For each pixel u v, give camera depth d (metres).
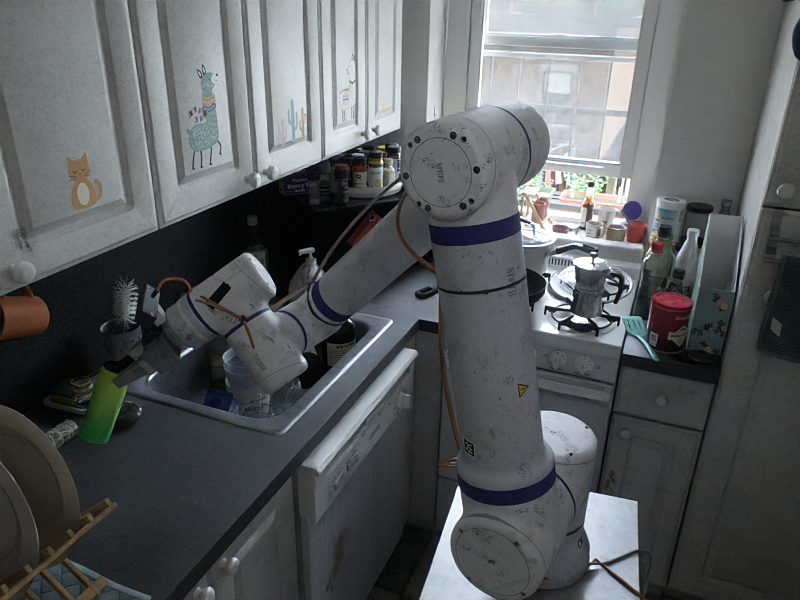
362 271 1.236
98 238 1.235
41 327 1.266
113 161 1.235
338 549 1.745
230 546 1.279
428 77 2.440
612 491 2.084
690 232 2.013
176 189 1.405
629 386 1.931
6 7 0.997
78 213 1.184
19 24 1.020
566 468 1.178
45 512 0.995
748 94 2.076
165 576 1.125
